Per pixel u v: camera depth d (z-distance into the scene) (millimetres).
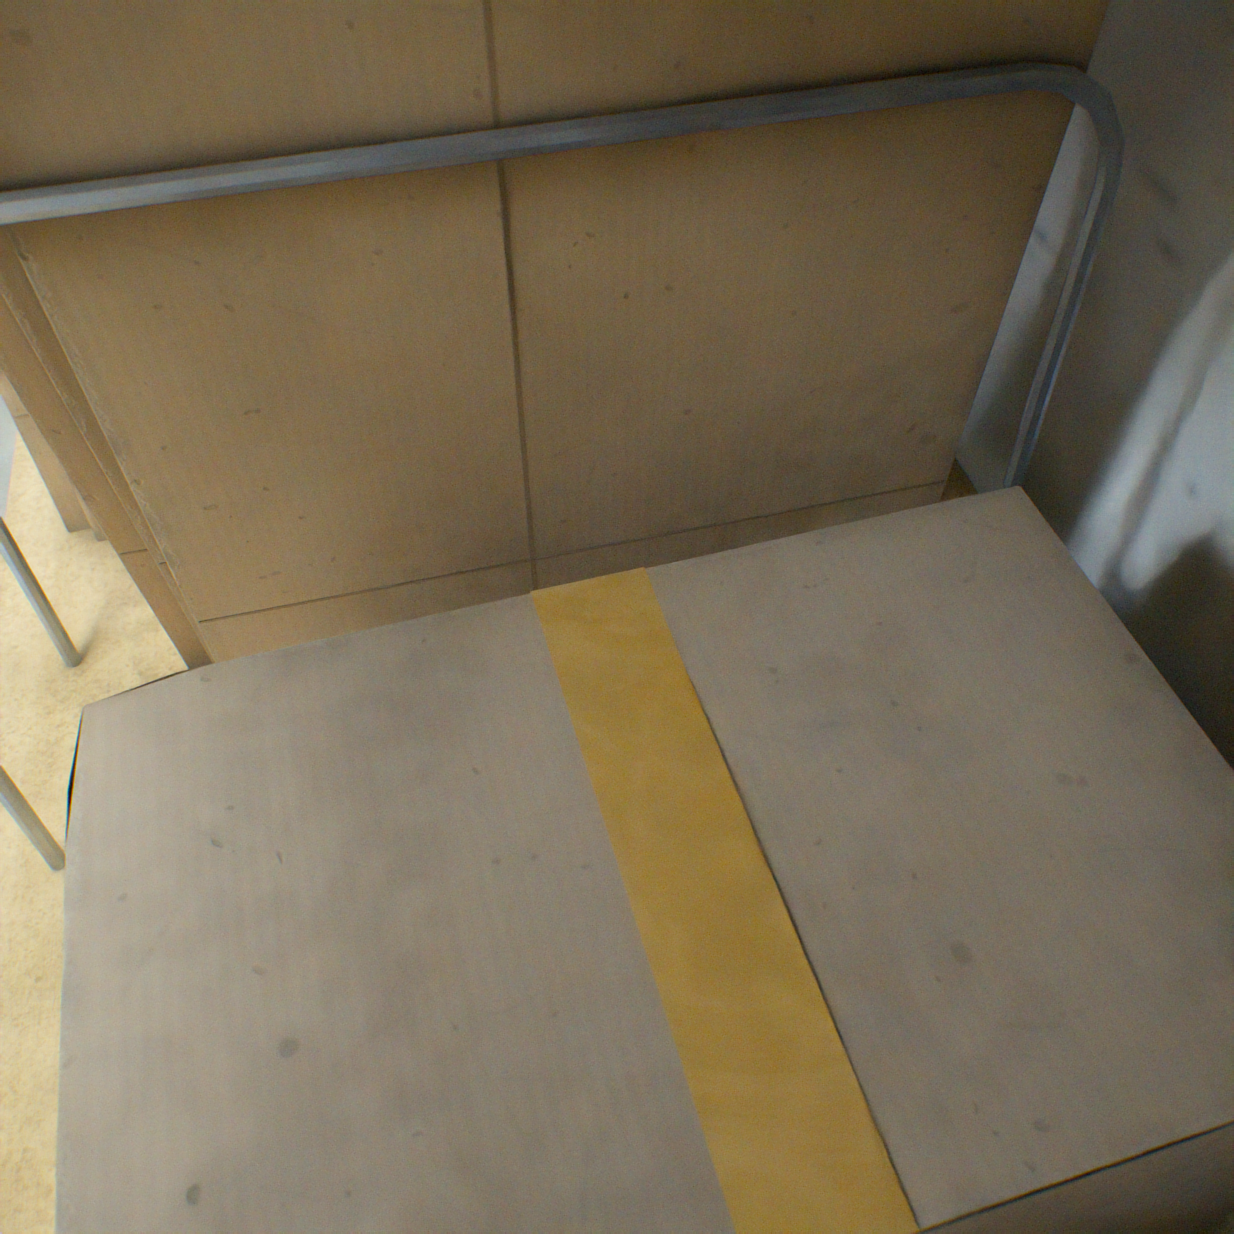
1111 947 377
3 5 343
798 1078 348
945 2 418
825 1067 350
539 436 538
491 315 477
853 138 454
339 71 383
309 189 413
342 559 570
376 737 432
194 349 453
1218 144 594
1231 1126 345
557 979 370
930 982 369
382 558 577
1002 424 862
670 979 369
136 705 444
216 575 556
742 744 429
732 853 398
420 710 439
